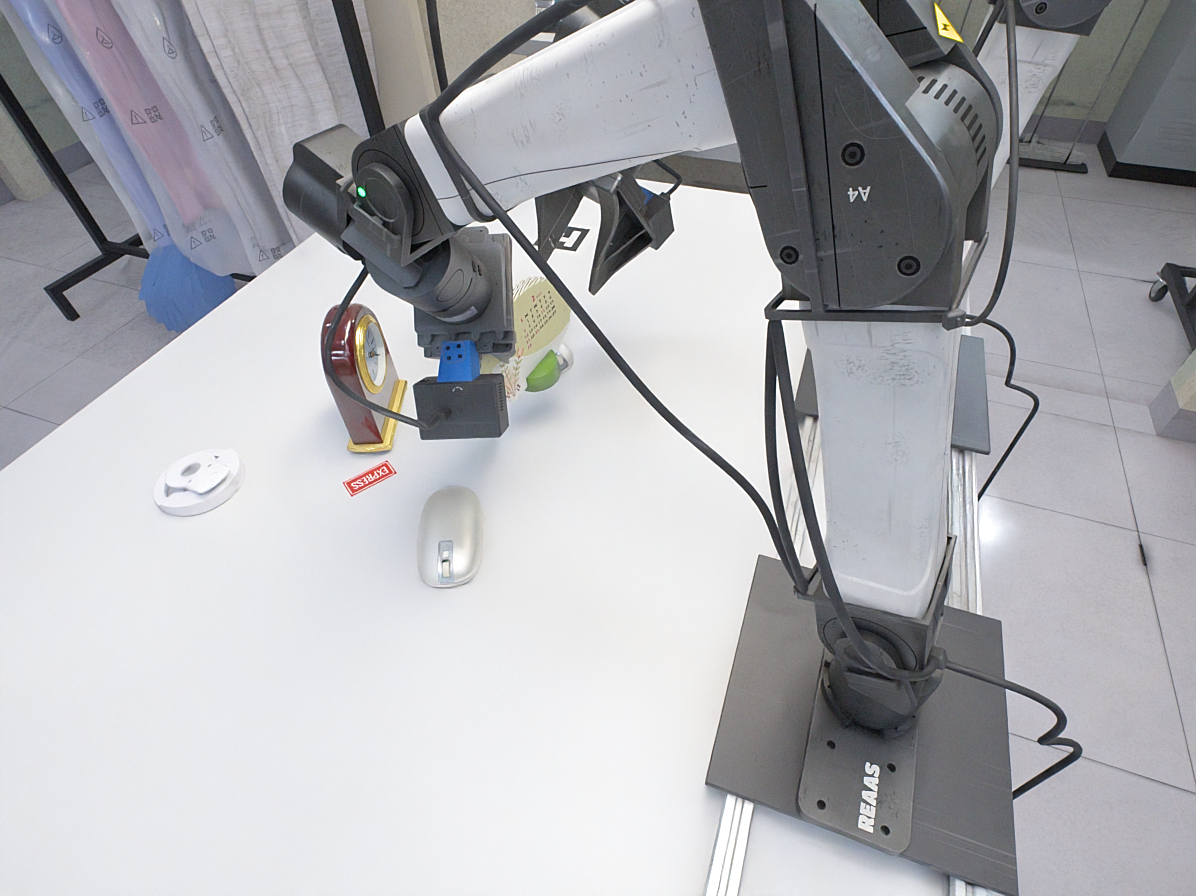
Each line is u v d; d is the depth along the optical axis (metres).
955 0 2.811
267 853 0.435
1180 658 1.294
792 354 0.790
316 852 0.435
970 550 0.567
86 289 2.291
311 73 1.447
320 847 0.437
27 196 2.755
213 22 1.273
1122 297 2.152
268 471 0.672
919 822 0.418
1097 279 2.228
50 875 0.428
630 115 0.255
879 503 0.316
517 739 0.483
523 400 0.741
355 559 0.595
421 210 0.347
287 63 1.409
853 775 0.429
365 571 0.586
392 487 0.654
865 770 0.430
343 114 1.546
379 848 0.436
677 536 0.607
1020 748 1.182
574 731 0.486
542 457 0.679
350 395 0.459
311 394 0.754
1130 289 2.183
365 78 1.402
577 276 0.918
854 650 0.380
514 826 0.443
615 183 0.520
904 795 0.420
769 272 0.917
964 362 0.733
